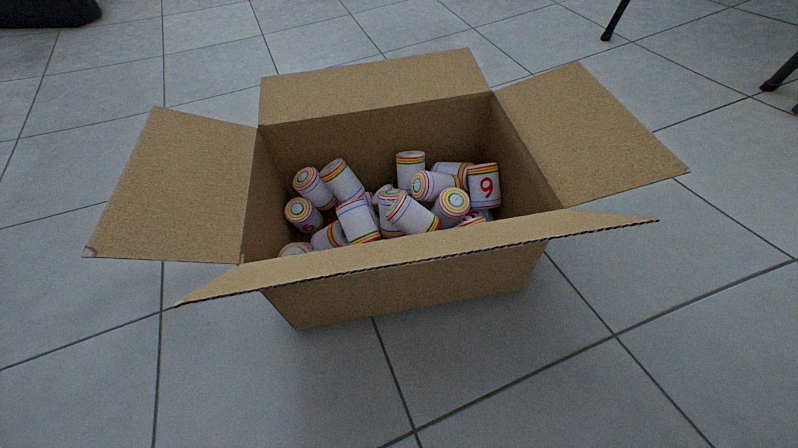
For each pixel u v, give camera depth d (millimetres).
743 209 630
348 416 467
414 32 1144
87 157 845
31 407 510
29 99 1011
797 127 742
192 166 435
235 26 1256
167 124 462
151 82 1046
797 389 463
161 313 580
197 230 382
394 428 455
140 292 608
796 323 510
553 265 585
